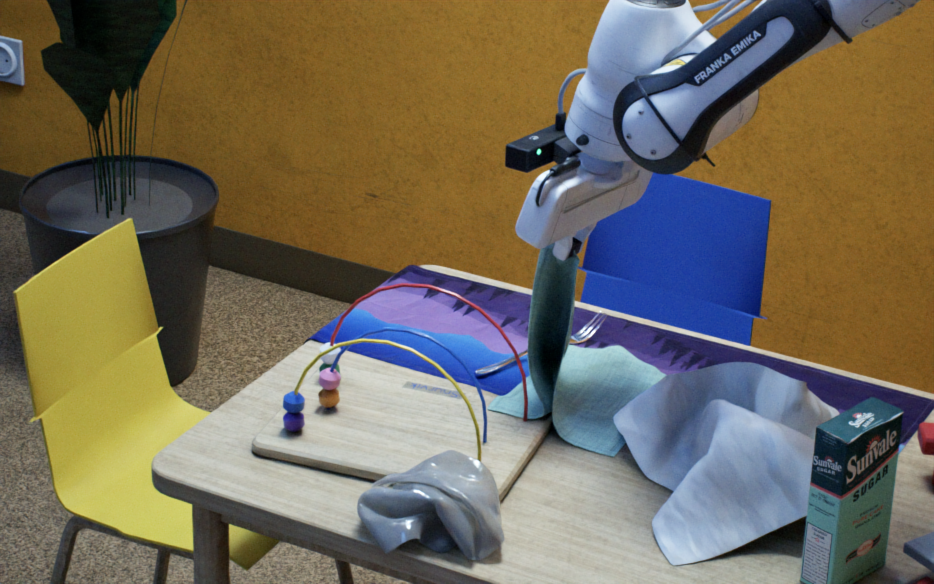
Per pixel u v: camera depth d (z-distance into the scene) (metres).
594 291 3.114
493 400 2.536
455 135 3.715
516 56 3.606
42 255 3.529
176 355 3.625
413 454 2.429
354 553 2.317
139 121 4.016
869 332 3.494
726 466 2.303
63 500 2.725
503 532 2.326
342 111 3.803
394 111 3.754
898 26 3.288
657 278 3.072
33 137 4.147
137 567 3.186
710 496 2.305
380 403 2.526
